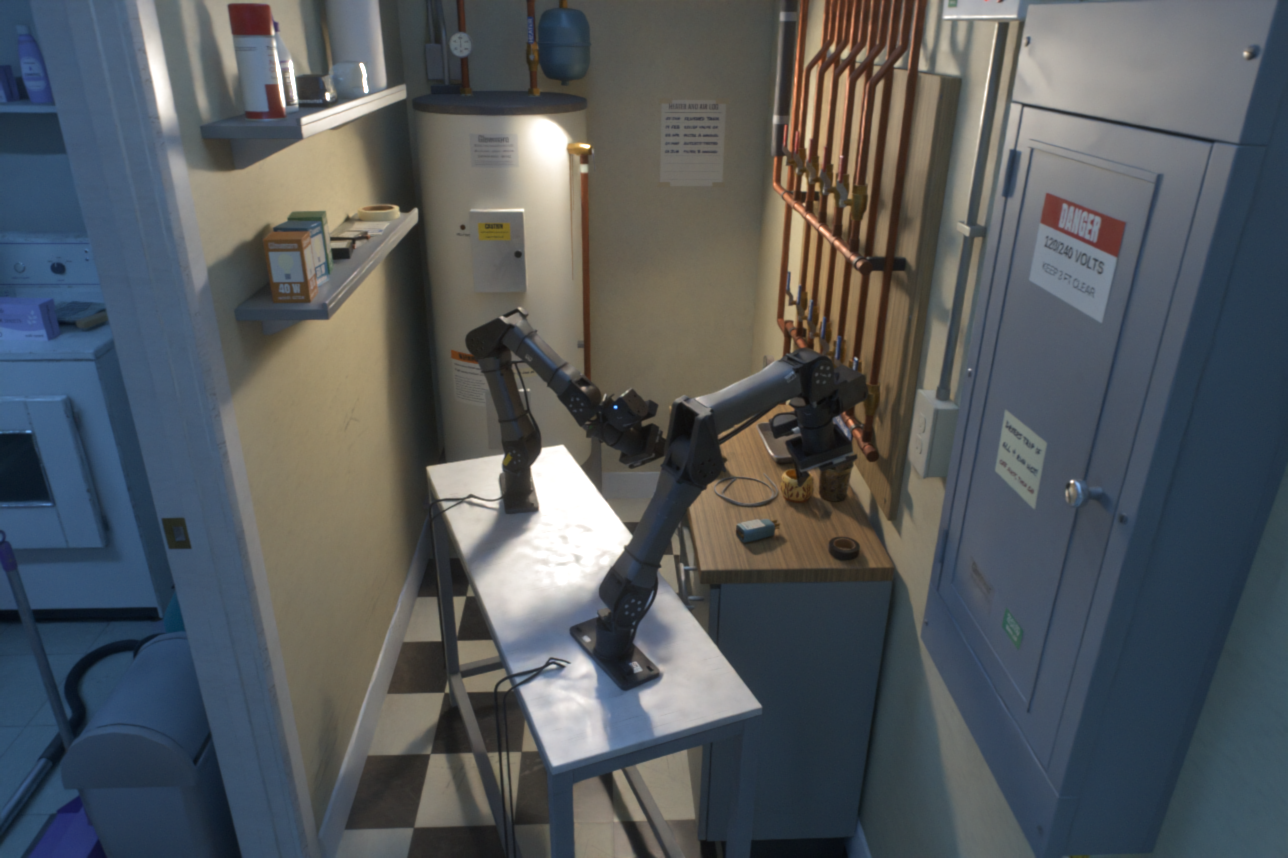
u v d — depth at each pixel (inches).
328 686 80.95
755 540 70.09
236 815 69.84
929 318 61.43
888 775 71.30
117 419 100.15
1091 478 32.60
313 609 76.97
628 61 115.73
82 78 47.19
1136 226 29.71
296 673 72.54
